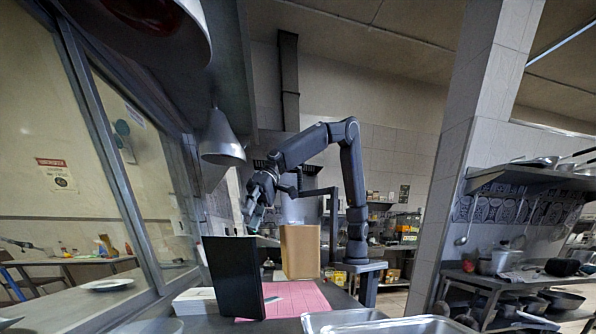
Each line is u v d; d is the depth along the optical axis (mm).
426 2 2113
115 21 303
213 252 503
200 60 340
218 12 450
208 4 434
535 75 3049
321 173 3408
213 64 594
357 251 906
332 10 2208
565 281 1402
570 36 2378
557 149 1531
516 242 1730
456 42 2553
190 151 1007
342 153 733
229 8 442
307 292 819
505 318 1664
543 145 1487
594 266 1559
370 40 2550
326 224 3782
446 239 1615
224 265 512
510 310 1627
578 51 2639
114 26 304
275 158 598
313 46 2648
